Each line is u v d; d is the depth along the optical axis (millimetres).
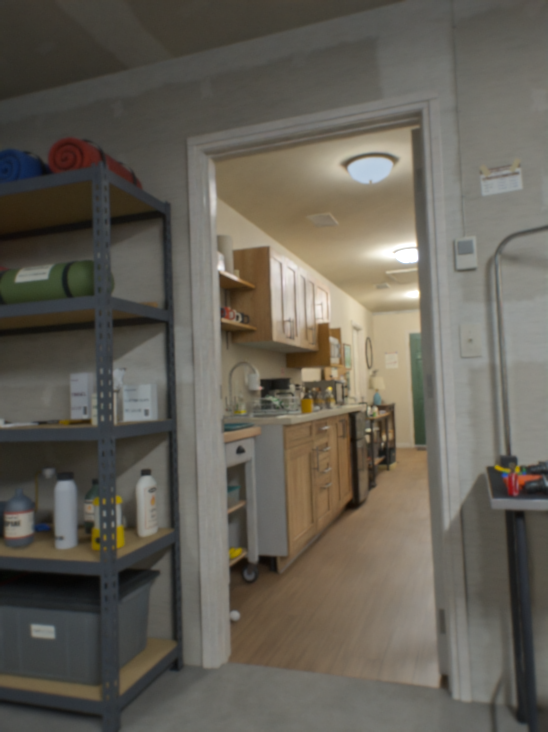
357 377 9164
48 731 1829
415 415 10106
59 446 2470
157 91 2380
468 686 1902
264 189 3899
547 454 1866
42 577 2183
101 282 1864
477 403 1939
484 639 1906
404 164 3562
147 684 1983
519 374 1901
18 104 2607
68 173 1923
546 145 1901
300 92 2181
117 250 2414
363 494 5234
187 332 2296
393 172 3685
